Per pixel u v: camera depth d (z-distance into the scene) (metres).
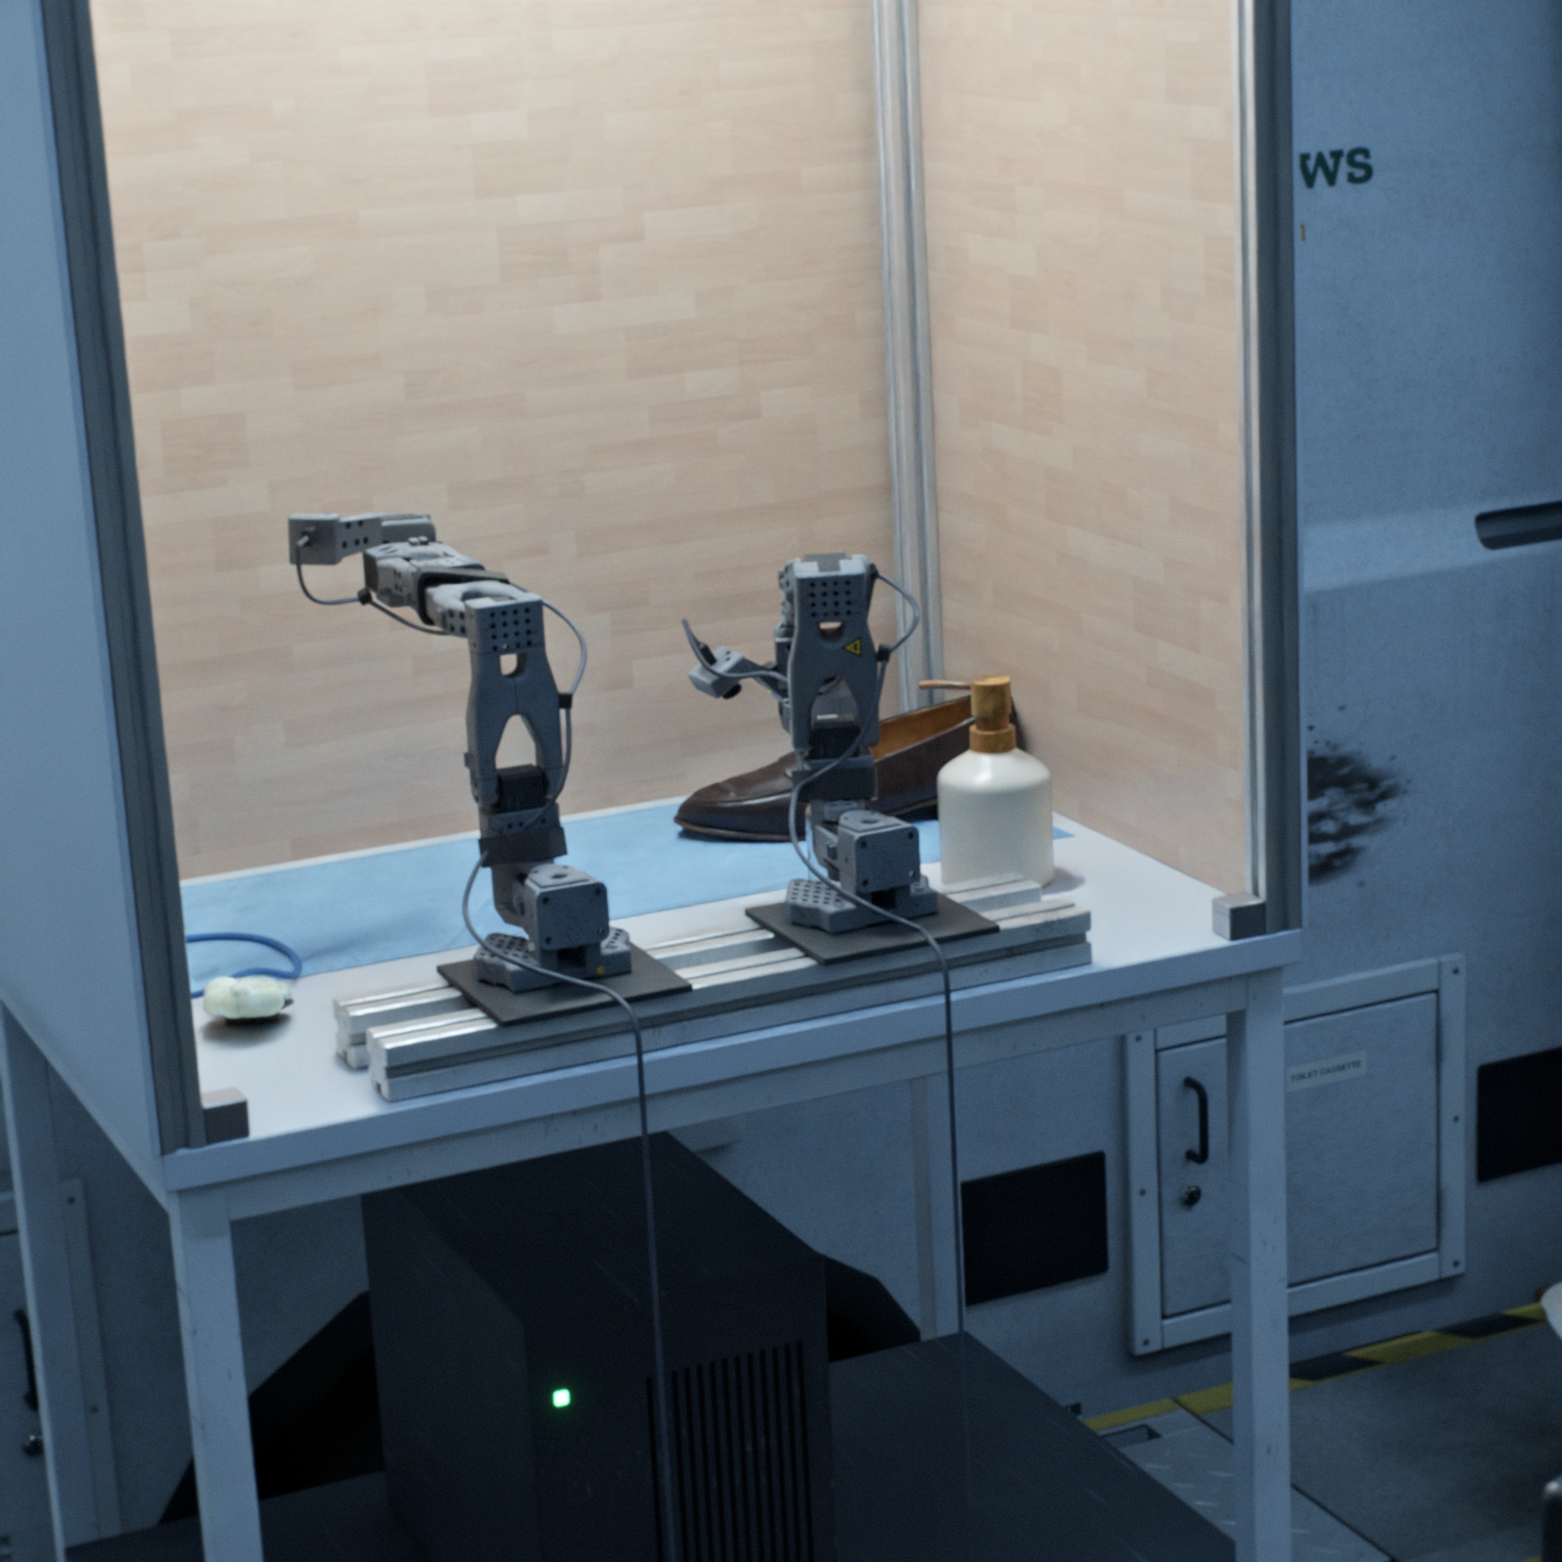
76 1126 3.105
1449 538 3.614
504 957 2.313
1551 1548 1.372
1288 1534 2.684
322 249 2.752
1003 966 2.466
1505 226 3.610
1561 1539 1.367
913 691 3.027
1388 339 3.568
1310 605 3.540
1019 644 2.894
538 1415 2.498
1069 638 2.812
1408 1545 3.225
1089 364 2.712
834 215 2.928
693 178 2.868
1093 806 2.819
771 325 2.926
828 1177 3.447
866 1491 2.882
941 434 2.967
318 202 2.742
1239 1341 2.648
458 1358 2.643
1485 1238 3.823
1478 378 3.620
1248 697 2.512
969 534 2.947
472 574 2.473
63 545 2.179
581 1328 2.496
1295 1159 3.671
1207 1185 3.630
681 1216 2.654
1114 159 2.628
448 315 2.807
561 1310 2.496
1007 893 2.542
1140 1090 3.568
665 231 2.868
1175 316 2.582
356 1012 2.351
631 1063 2.348
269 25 2.695
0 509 2.345
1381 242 3.551
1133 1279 3.618
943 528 2.991
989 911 2.496
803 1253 2.574
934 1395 3.051
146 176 2.682
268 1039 2.430
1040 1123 3.539
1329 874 3.622
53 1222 2.793
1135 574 2.697
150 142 2.677
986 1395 3.046
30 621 2.310
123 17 2.648
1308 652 3.551
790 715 2.493
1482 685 3.653
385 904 2.721
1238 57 2.393
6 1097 2.773
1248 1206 2.603
